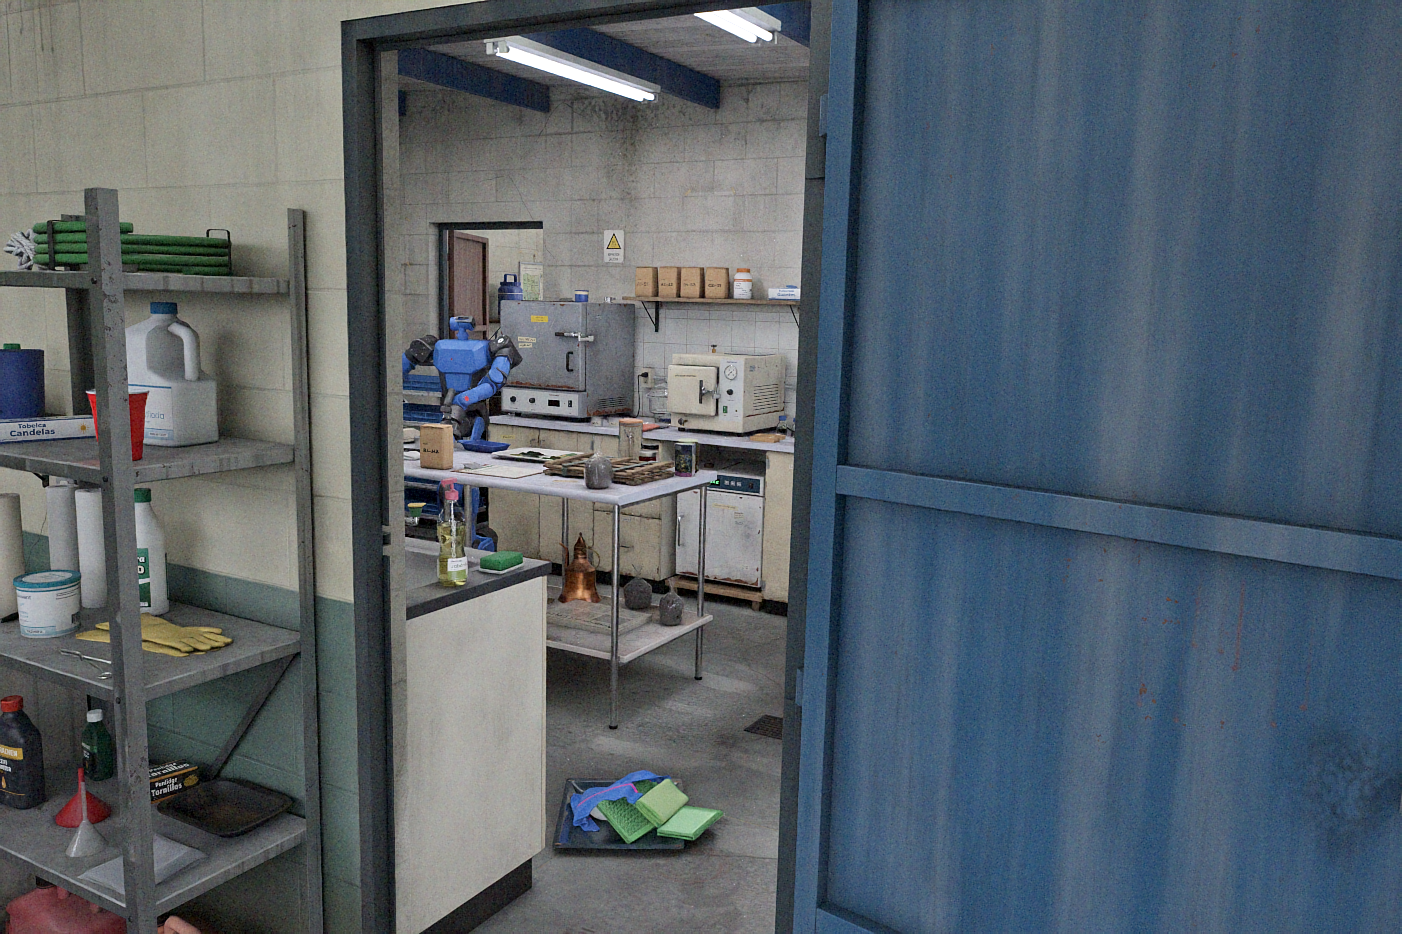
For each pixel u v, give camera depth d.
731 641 5.208
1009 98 1.325
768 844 3.261
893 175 1.435
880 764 1.541
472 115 7.030
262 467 2.212
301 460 2.108
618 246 6.600
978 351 1.384
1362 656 1.145
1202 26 1.181
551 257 6.857
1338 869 1.180
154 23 2.211
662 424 6.043
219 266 1.994
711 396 5.717
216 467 1.950
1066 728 1.360
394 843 2.226
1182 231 1.215
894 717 1.519
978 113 1.352
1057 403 1.326
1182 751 1.273
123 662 1.826
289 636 2.163
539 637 2.903
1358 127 1.100
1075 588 1.335
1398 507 1.111
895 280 1.449
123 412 1.783
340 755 2.200
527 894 2.952
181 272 2.132
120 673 1.834
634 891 2.981
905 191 1.426
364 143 1.994
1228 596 1.223
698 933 2.791
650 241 6.488
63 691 2.555
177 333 2.062
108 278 1.739
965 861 1.470
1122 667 1.308
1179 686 1.268
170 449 2.029
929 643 1.472
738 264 6.220
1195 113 1.195
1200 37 1.184
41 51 2.408
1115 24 1.238
